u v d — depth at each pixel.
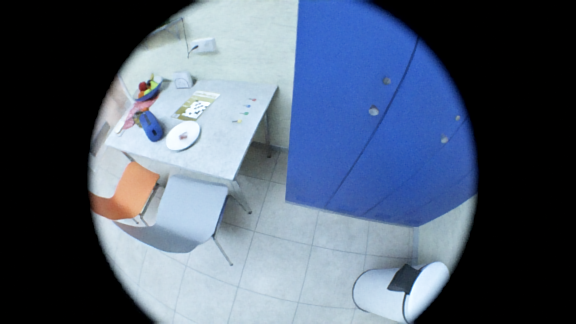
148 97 0.940
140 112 0.821
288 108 1.193
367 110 0.485
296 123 0.620
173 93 1.017
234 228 1.308
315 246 1.254
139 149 0.775
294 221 1.347
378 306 0.698
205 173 0.714
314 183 0.978
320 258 1.209
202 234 0.844
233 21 0.680
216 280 1.105
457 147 0.438
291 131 0.663
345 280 1.121
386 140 0.563
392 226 1.317
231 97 0.958
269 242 1.265
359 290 0.978
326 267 1.175
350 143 0.634
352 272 1.149
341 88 0.448
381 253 1.209
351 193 0.972
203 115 0.884
